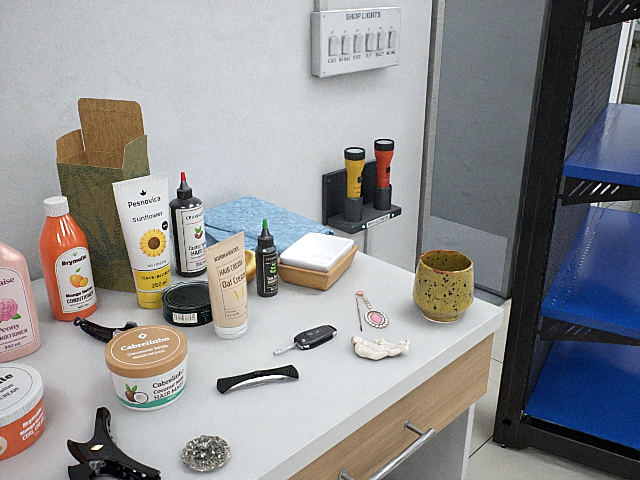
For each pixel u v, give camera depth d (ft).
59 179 3.089
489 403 6.900
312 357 2.676
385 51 4.813
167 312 2.901
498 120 8.333
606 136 5.907
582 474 5.921
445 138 8.983
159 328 2.495
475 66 8.332
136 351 2.344
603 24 4.564
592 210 7.784
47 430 2.248
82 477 2.016
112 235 3.110
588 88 5.519
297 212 4.774
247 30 3.973
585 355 6.943
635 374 6.613
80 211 3.118
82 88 3.323
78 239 2.850
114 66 3.415
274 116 4.338
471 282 2.865
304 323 2.933
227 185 4.214
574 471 5.957
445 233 9.471
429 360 2.664
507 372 5.921
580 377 6.567
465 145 8.791
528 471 5.959
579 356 6.925
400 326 2.908
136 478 2.016
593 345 7.127
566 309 5.512
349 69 4.585
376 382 2.513
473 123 8.603
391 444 2.701
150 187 2.909
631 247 6.744
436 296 2.840
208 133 3.984
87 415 2.325
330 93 4.666
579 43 4.698
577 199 5.092
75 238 2.837
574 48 4.670
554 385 6.442
